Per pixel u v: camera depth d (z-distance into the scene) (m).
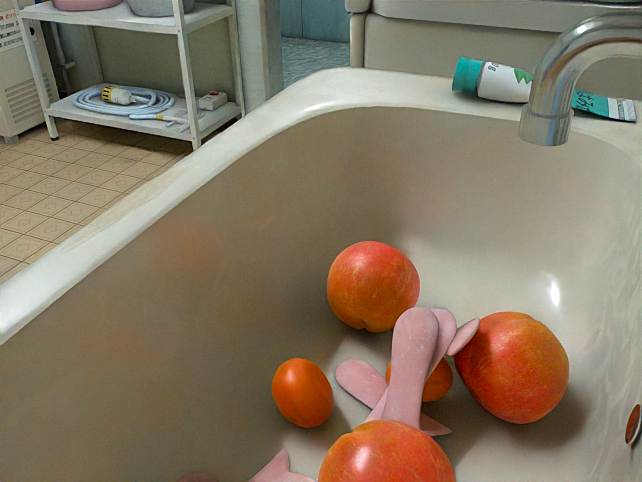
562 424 0.458
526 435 0.459
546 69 0.252
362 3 0.789
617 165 0.523
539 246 0.599
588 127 0.553
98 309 0.390
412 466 0.350
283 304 0.580
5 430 0.332
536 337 0.437
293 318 0.572
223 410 0.480
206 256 0.493
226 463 0.443
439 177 0.627
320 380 0.466
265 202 0.563
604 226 0.538
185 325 0.476
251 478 0.427
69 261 0.384
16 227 2.039
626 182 0.509
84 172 2.379
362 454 0.354
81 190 2.254
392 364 0.454
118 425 0.415
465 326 0.443
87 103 2.554
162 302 0.449
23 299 0.352
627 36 0.233
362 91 0.640
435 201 0.636
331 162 0.624
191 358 0.483
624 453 0.345
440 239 0.639
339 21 3.827
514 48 0.744
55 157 2.500
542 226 0.596
